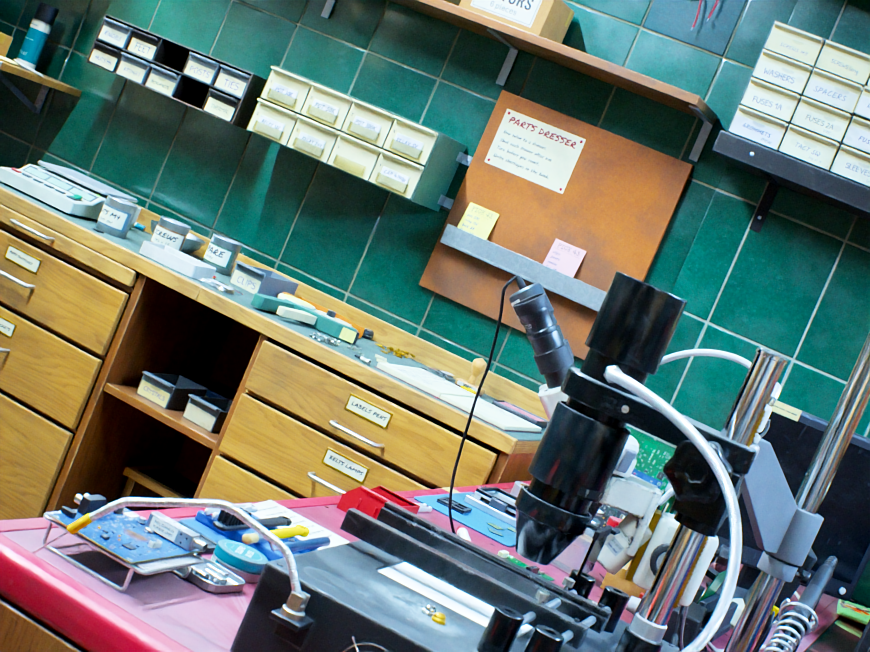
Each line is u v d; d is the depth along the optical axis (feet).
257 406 10.008
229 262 11.475
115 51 11.766
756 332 10.381
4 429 10.735
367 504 6.459
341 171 11.621
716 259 10.518
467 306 11.114
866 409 10.075
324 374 9.849
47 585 4.197
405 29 11.515
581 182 10.870
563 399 5.516
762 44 10.520
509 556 6.966
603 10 10.958
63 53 12.651
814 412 10.199
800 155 9.829
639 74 10.146
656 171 10.677
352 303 11.506
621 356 4.490
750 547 8.181
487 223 11.074
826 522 8.269
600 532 4.518
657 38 10.798
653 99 10.690
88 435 10.625
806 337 10.255
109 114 12.431
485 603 4.680
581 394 4.513
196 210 12.058
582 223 10.845
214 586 4.670
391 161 10.852
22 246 10.792
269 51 11.928
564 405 4.567
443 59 11.384
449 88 11.351
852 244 10.194
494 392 10.991
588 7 11.007
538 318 5.532
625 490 5.615
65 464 10.601
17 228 10.828
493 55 11.242
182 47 11.927
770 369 4.420
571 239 10.866
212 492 10.084
